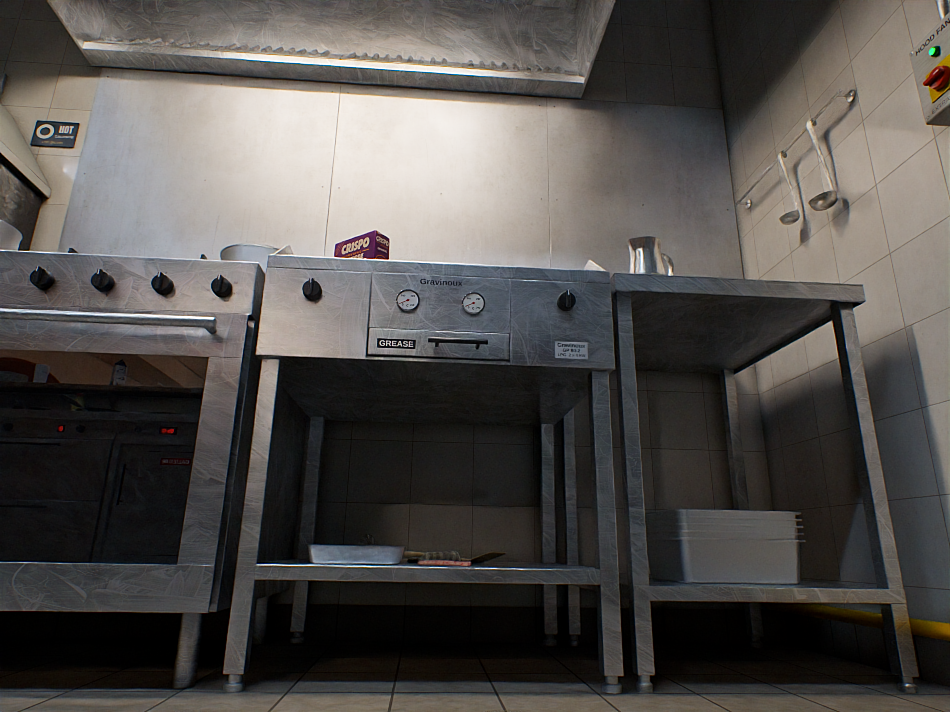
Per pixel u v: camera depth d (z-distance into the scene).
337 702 1.119
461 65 2.506
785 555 1.462
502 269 1.468
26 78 2.354
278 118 2.381
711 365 2.106
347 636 1.857
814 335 1.887
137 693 1.158
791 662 1.625
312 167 2.329
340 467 2.009
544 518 1.948
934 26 1.473
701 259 2.335
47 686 1.201
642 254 1.649
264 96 2.406
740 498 2.005
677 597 1.304
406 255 2.249
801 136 1.996
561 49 2.568
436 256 2.257
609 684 1.241
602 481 1.355
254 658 1.539
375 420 2.037
